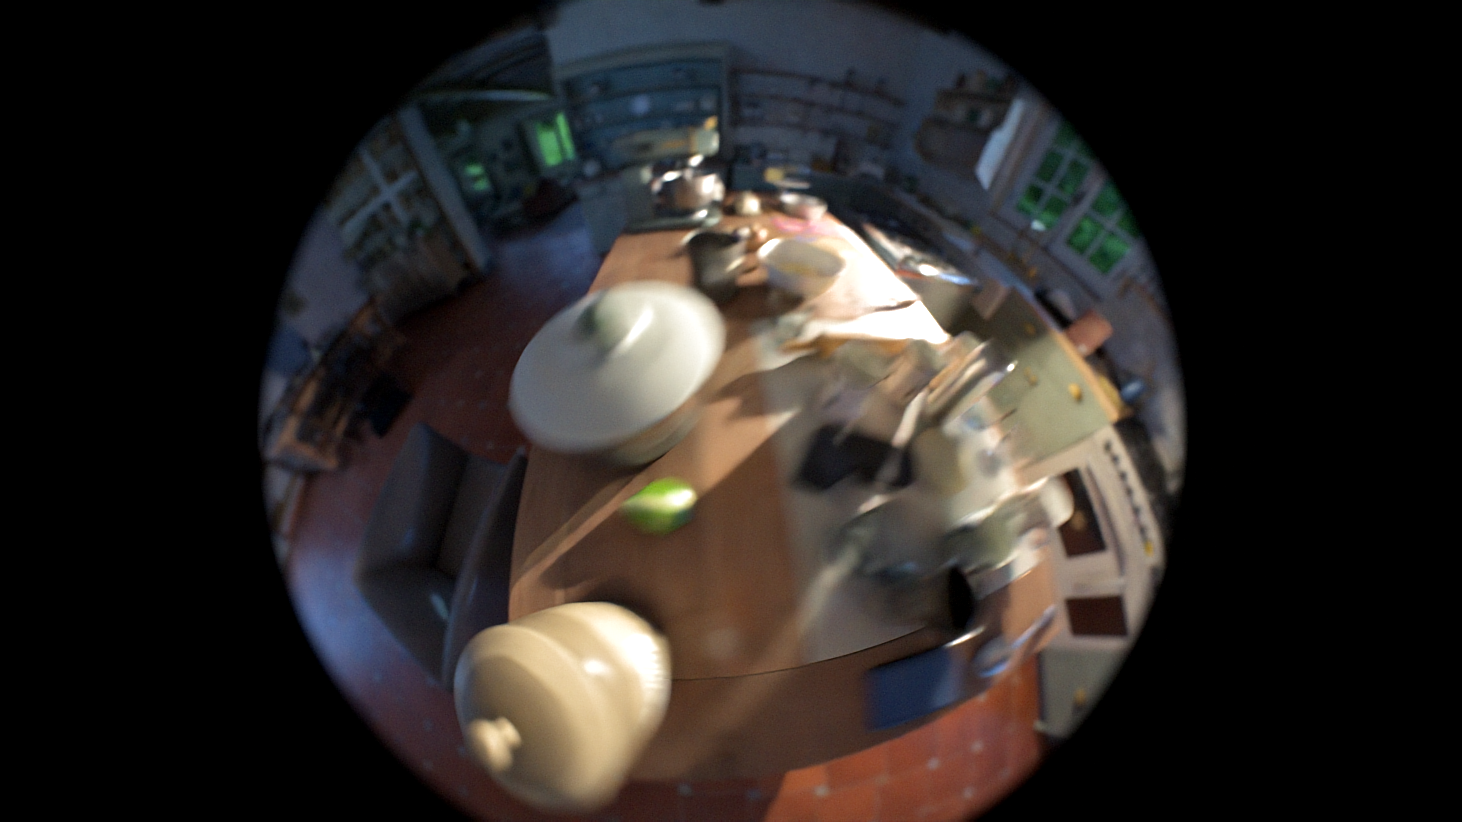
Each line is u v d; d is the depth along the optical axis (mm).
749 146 1903
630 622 211
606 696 114
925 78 933
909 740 603
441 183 1466
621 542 310
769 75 1311
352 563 827
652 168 1902
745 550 307
